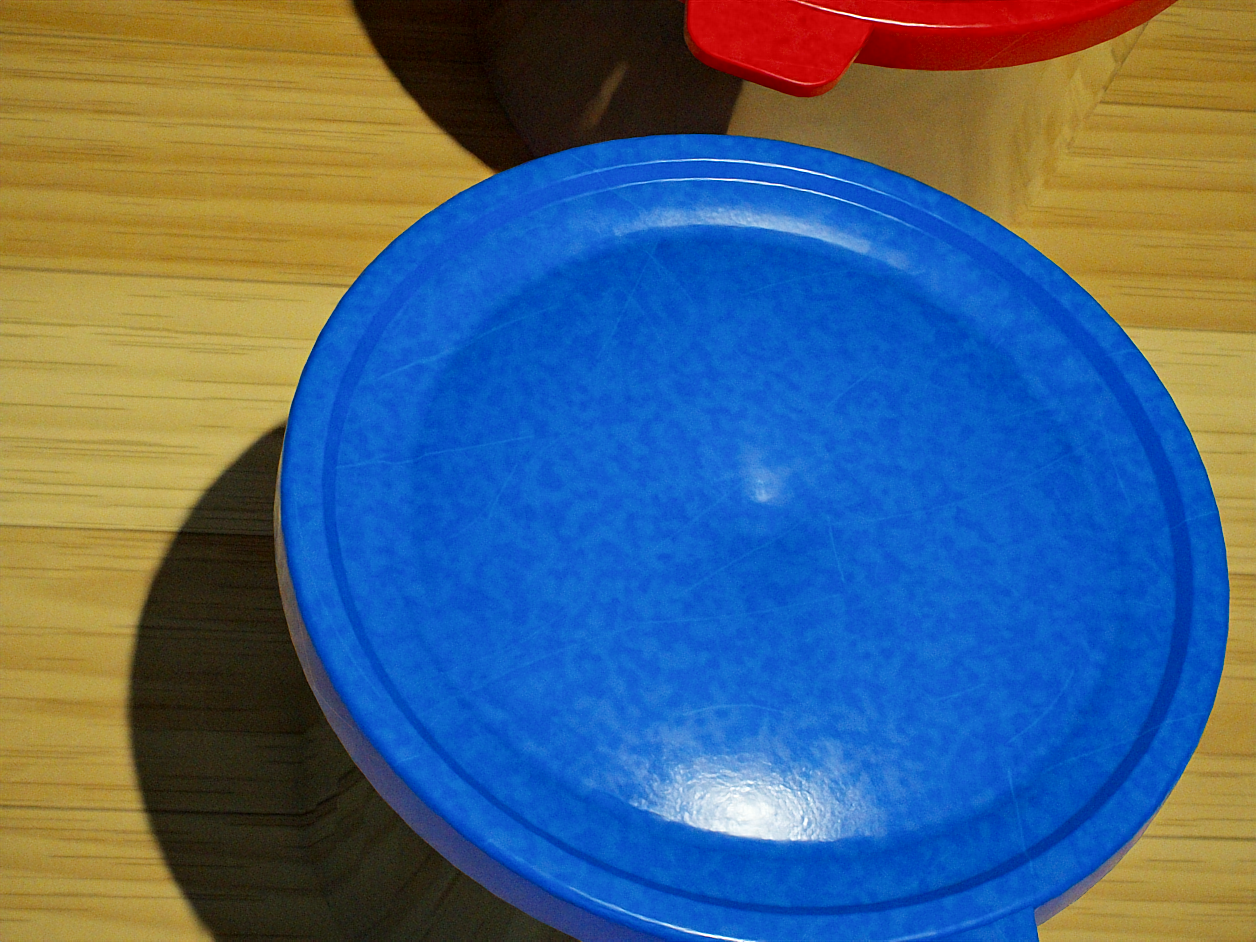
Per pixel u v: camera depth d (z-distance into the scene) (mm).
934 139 601
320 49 589
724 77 601
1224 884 534
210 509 539
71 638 523
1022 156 603
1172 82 617
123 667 522
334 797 517
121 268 559
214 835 510
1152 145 609
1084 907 528
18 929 498
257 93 582
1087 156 605
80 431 542
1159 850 535
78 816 508
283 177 574
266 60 586
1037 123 607
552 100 592
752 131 596
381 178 577
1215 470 575
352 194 575
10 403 543
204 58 584
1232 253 599
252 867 509
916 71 609
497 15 600
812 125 599
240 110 580
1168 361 585
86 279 557
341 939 505
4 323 550
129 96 578
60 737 514
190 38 586
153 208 567
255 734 520
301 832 513
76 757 513
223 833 511
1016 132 605
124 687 520
